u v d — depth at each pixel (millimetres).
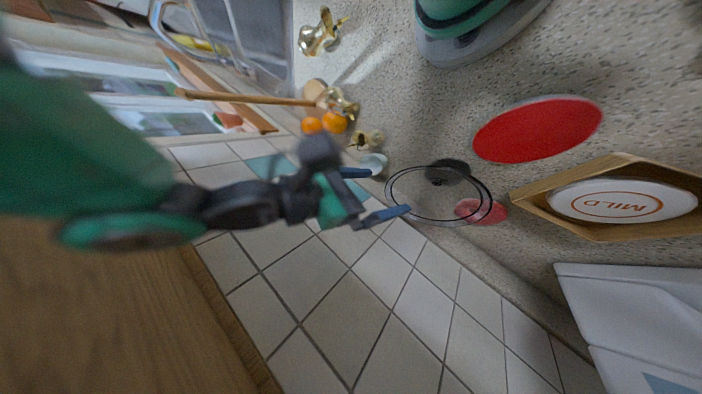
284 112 566
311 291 203
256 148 381
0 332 58
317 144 54
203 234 74
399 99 286
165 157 63
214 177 281
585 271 230
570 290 222
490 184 268
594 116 107
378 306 215
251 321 165
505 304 285
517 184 243
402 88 272
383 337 192
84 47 559
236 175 301
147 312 106
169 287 136
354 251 264
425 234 341
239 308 170
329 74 358
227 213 72
